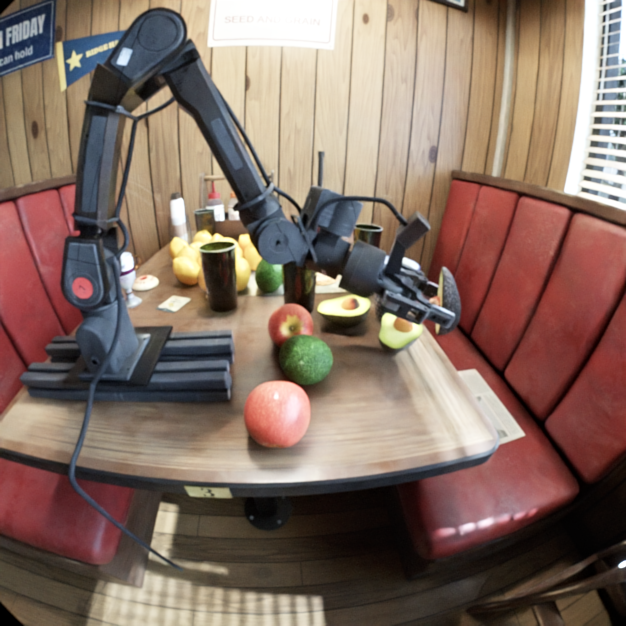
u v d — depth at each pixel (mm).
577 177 770
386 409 361
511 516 443
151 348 370
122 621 424
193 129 959
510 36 799
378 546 738
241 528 774
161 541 682
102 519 399
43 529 328
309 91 942
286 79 908
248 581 619
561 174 795
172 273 733
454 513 467
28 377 286
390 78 935
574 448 503
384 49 869
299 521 816
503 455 578
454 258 1137
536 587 450
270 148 1043
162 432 302
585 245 529
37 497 377
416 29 823
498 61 889
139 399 333
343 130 1036
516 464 551
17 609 323
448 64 905
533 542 665
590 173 693
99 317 295
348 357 457
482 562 645
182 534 720
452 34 831
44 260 715
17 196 575
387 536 768
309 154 1073
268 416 267
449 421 340
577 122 664
